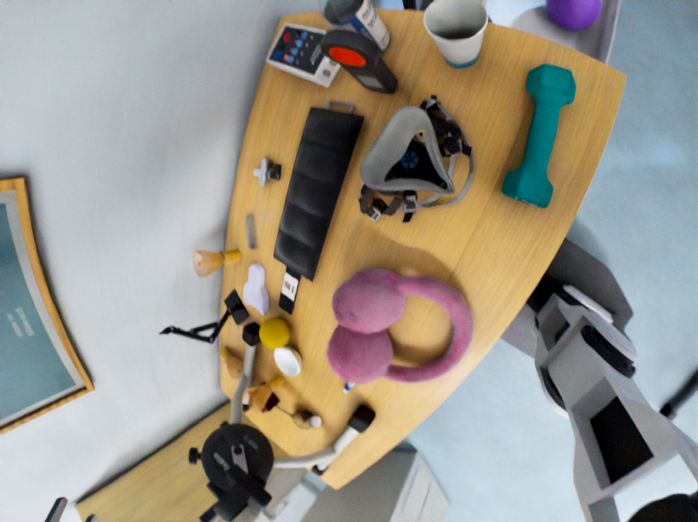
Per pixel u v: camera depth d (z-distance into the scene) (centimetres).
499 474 108.3
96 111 21.2
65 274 26.9
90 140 22.6
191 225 48.1
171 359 59.2
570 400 28.0
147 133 30.2
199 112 36.1
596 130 17.9
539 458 93.2
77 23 11.5
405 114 23.7
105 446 43.4
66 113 17.5
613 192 58.4
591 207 65.0
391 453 144.1
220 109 39.3
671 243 46.9
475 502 121.9
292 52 31.1
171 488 56.0
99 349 37.3
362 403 47.7
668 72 28.3
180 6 20.8
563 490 85.6
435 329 35.8
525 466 98.4
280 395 63.2
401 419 43.6
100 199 28.4
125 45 18.9
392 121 24.9
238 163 48.8
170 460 64.7
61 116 17.1
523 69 20.3
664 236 48.5
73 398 31.4
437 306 34.9
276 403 62.7
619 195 57.2
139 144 30.0
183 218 45.5
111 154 26.7
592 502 13.5
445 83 25.9
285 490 109.2
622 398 18.2
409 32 25.5
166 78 27.3
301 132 39.0
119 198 31.4
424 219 32.8
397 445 143.6
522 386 94.0
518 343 77.7
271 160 43.9
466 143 26.9
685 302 45.1
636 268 58.2
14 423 18.0
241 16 29.5
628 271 60.5
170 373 60.8
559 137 20.8
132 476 52.1
